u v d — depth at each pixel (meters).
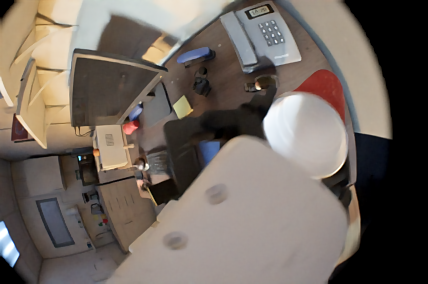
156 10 0.312
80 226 1.461
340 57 0.088
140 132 0.792
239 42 0.259
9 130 0.414
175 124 0.069
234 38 0.261
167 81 0.579
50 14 0.121
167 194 0.543
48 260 0.619
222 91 0.396
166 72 0.395
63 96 0.556
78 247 1.290
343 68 0.096
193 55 0.396
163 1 0.279
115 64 0.283
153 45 0.493
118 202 1.762
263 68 0.284
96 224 1.773
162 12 0.328
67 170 1.761
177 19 0.376
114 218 1.642
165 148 0.608
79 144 1.552
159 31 0.420
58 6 0.117
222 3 0.305
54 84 0.432
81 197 1.788
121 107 0.534
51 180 1.284
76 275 0.628
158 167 0.662
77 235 1.408
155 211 2.198
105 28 0.314
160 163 0.647
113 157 0.969
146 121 0.706
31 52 0.172
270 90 0.071
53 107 0.588
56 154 1.597
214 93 0.418
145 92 0.480
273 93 0.071
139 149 0.822
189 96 0.496
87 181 1.542
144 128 0.753
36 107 0.360
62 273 0.516
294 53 0.198
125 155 1.049
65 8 0.143
